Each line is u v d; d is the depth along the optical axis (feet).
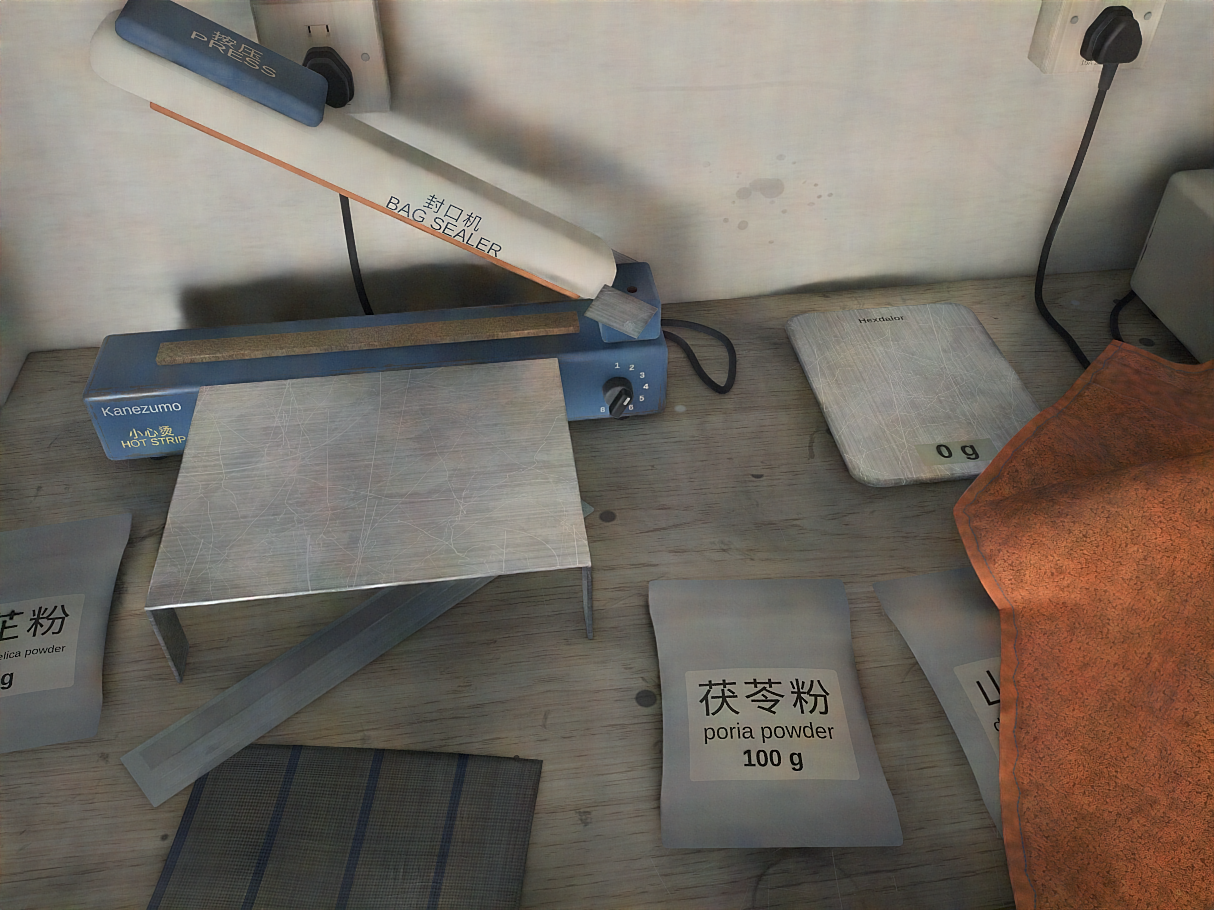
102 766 2.012
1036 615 2.162
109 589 2.297
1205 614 1.919
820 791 1.928
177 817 1.932
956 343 2.930
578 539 2.128
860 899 1.814
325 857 1.865
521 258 2.446
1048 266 3.314
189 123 2.197
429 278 3.052
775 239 3.118
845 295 3.219
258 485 2.250
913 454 2.584
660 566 2.391
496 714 2.096
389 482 2.256
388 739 2.054
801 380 2.903
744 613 2.243
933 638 2.174
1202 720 1.831
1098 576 2.097
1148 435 2.678
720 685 2.074
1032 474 2.525
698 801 1.919
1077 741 1.965
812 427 2.753
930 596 2.282
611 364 2.626
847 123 2.903
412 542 2.124
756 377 2.914
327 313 3.084
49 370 2.949
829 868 1.855
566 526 2.156
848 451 2.593
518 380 2.521
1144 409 2.746
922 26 2.750
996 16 2.758
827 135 2.919
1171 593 1.998
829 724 2.013
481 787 1.969
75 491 2.581
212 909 1.796
